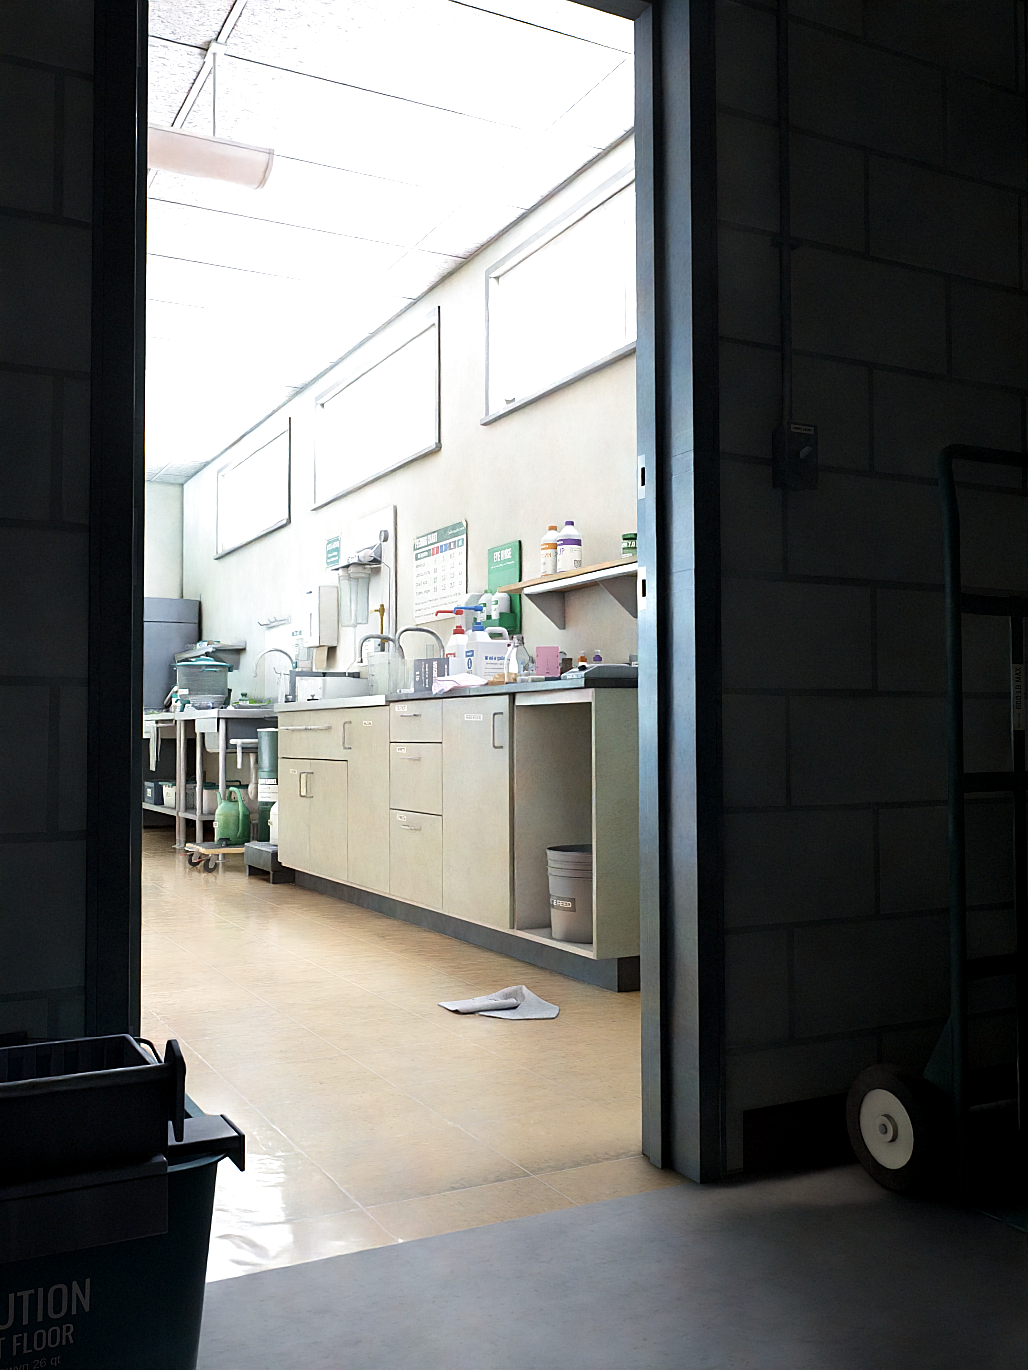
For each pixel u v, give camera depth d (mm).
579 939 3737
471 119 4502
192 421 8813
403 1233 1860
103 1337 1074
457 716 4366
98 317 1663
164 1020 3263
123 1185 1059
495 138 4653
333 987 3683
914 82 2397
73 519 1652
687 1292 1660
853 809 2261
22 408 1628
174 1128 1085
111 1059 1257
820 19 2292
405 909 4986
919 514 2363
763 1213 1933
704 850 2089
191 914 5205
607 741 3605
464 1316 1594
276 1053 2919
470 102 4388
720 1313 1599
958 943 1969
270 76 4209
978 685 2419
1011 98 2520
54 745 1632
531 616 5252
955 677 1984
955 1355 1489
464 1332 1551
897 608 2328
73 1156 1068
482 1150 2231
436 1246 1813
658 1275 1713
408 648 6426
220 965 4043
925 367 2384
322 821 5617
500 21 3891
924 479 2373
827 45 2296
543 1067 2787
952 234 2428
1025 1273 1715
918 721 2341
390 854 4895
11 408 1622
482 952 4268
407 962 4085
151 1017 3298
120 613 1663
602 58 4104
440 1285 1684
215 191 5096
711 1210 1946
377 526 6780
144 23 1890
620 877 3609
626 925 3613
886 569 2319
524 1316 1593
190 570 10713
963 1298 1639
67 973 1629
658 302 2193
